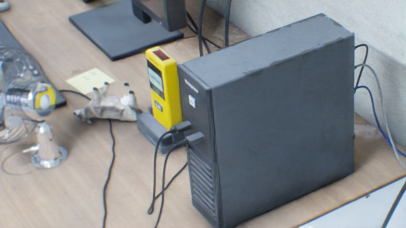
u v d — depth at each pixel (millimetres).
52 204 1694
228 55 1536
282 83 1535
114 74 2059
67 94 1999
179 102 1789
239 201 1597
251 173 1585
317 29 1597
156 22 2221
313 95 1586
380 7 1721
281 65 1517
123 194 1711
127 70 2071
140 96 1982
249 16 2163
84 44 2175
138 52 2127
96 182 1743
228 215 1597
